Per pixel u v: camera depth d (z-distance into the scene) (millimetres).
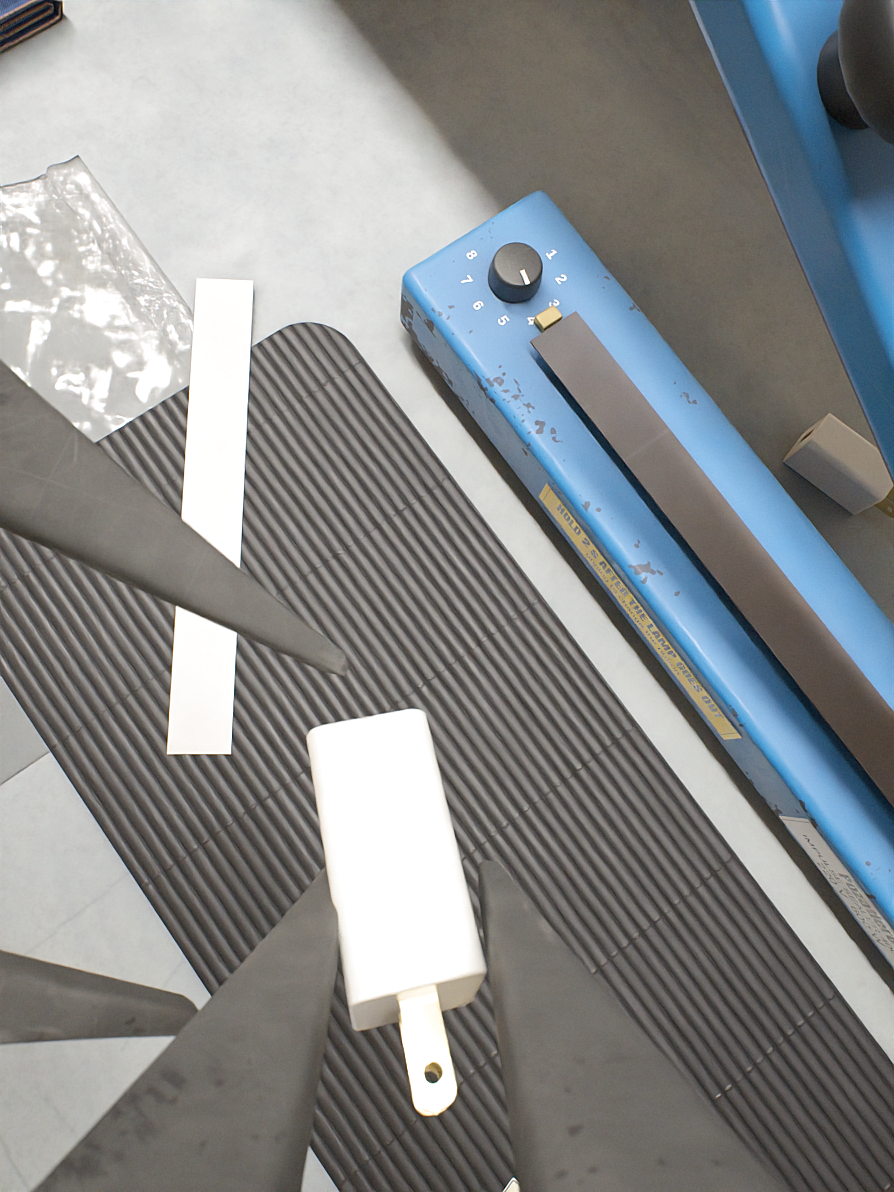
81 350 471
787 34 212
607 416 419
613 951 429
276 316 484
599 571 445
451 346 435
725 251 515
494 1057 416
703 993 429
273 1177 89
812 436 461
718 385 498
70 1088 402
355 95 516
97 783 426
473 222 505
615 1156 91
